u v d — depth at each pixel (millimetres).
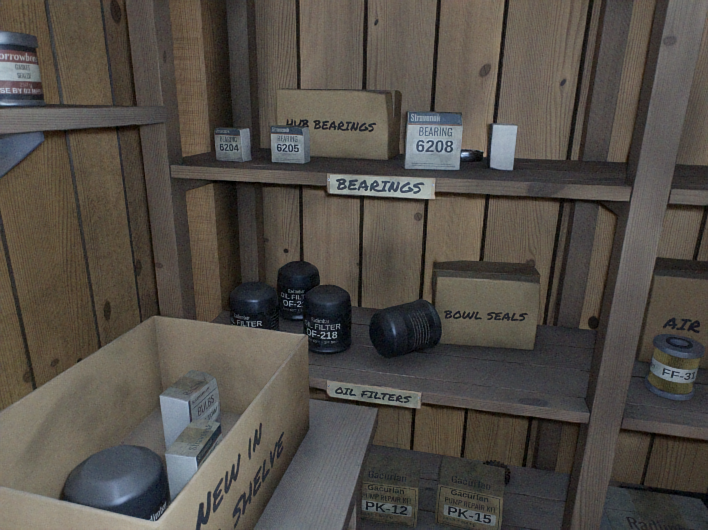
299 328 1058
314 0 1061
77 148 890
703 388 860
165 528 387
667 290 896
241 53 1061
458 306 972
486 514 1002
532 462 1251
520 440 1270
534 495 1124
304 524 570
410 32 1042
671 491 1094
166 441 671
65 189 871
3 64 543
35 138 544
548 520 1057
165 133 791
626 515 963
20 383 811
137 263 1084
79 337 933
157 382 761
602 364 756
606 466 804
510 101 1041
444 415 1295
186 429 607
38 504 403
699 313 894
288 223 1225
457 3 1008
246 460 524
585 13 968
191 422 622
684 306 897
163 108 704
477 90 1049
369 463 1066
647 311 919
